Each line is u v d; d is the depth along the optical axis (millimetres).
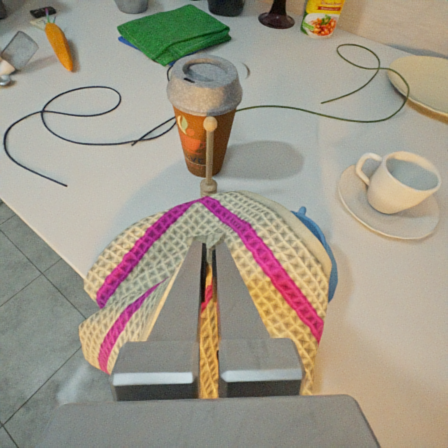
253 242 217
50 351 857
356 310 253
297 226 217
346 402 51
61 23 551
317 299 209
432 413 211
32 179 318
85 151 350
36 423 755
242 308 86
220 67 258
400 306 258
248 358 63
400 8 536
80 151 349
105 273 246
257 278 210
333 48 560
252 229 224
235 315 83
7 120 374
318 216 313
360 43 581
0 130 362
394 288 268
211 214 277
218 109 241
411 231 293
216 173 337
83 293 965
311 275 205
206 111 240
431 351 237
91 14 583
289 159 364
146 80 451
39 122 376
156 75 462
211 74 249
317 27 563
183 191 322
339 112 432
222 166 349
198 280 102
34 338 875
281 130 398
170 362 62
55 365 836
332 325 244
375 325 246
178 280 102
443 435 203
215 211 277
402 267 282
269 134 391
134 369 60
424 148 394
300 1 635
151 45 485
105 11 596
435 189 264
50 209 296
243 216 249
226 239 232
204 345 166
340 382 219
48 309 928
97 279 245
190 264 115
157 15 535
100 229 286
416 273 279
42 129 368
